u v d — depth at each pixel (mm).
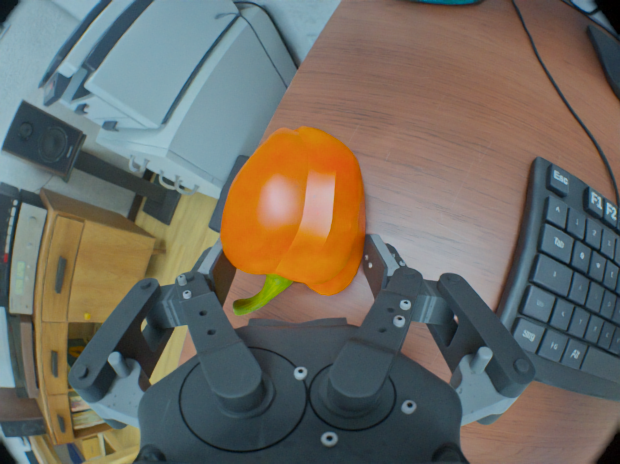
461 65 162
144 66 366
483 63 155
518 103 141
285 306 173
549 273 101
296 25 568
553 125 127
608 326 72
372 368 50
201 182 672
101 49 268
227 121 584
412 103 171
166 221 1211
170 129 474
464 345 71
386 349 57
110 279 873
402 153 167
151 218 1292
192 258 1133
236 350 56
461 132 155
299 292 172
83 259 733
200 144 538
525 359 50
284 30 601
